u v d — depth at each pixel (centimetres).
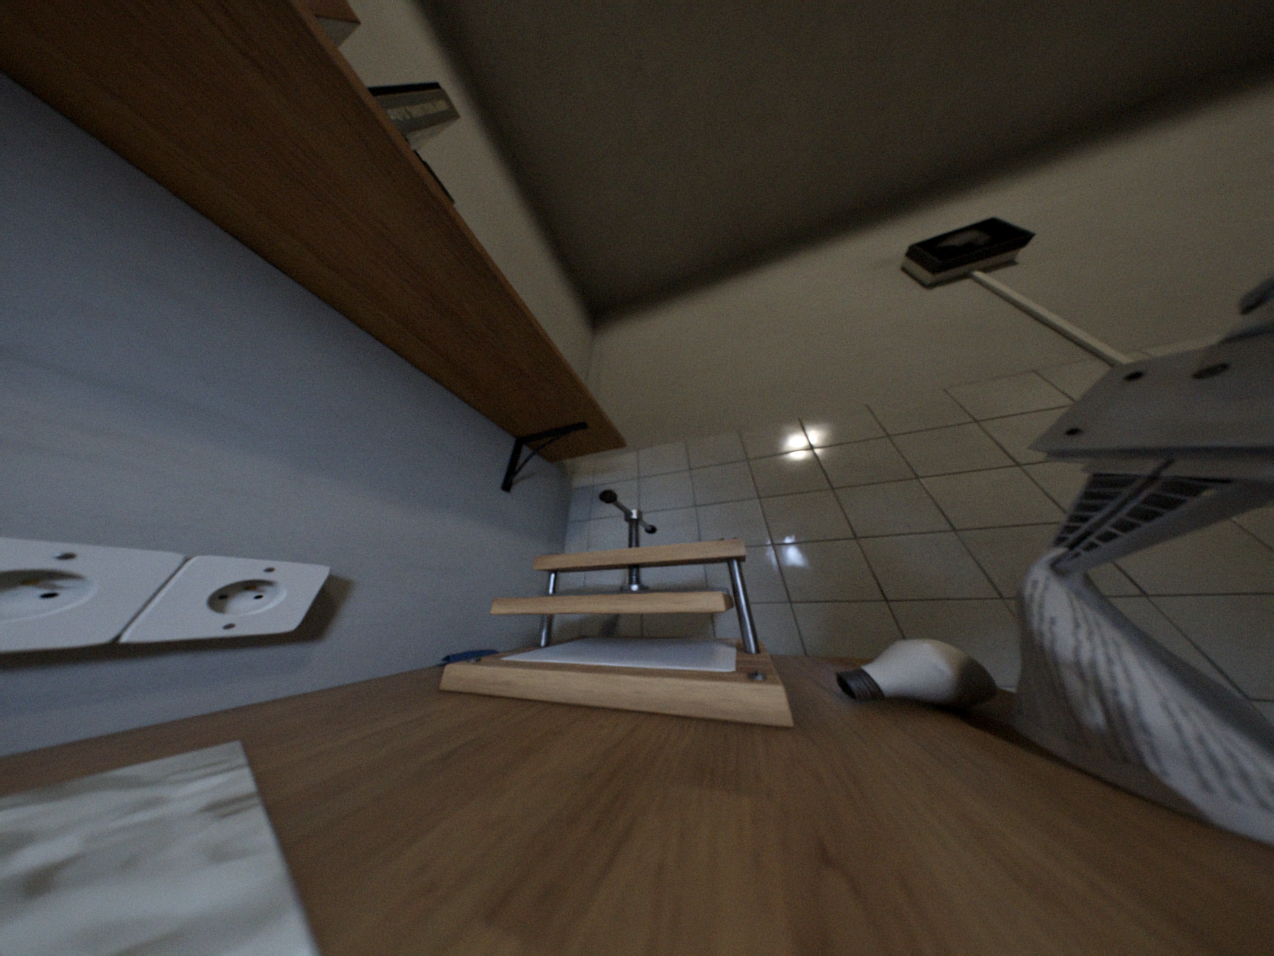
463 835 9.7
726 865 8.4
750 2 70.6
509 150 90.3
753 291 105.4
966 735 16.0
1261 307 12.0
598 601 26.8
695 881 8.0
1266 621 33.1
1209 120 73.9
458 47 74.6
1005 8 71.9
